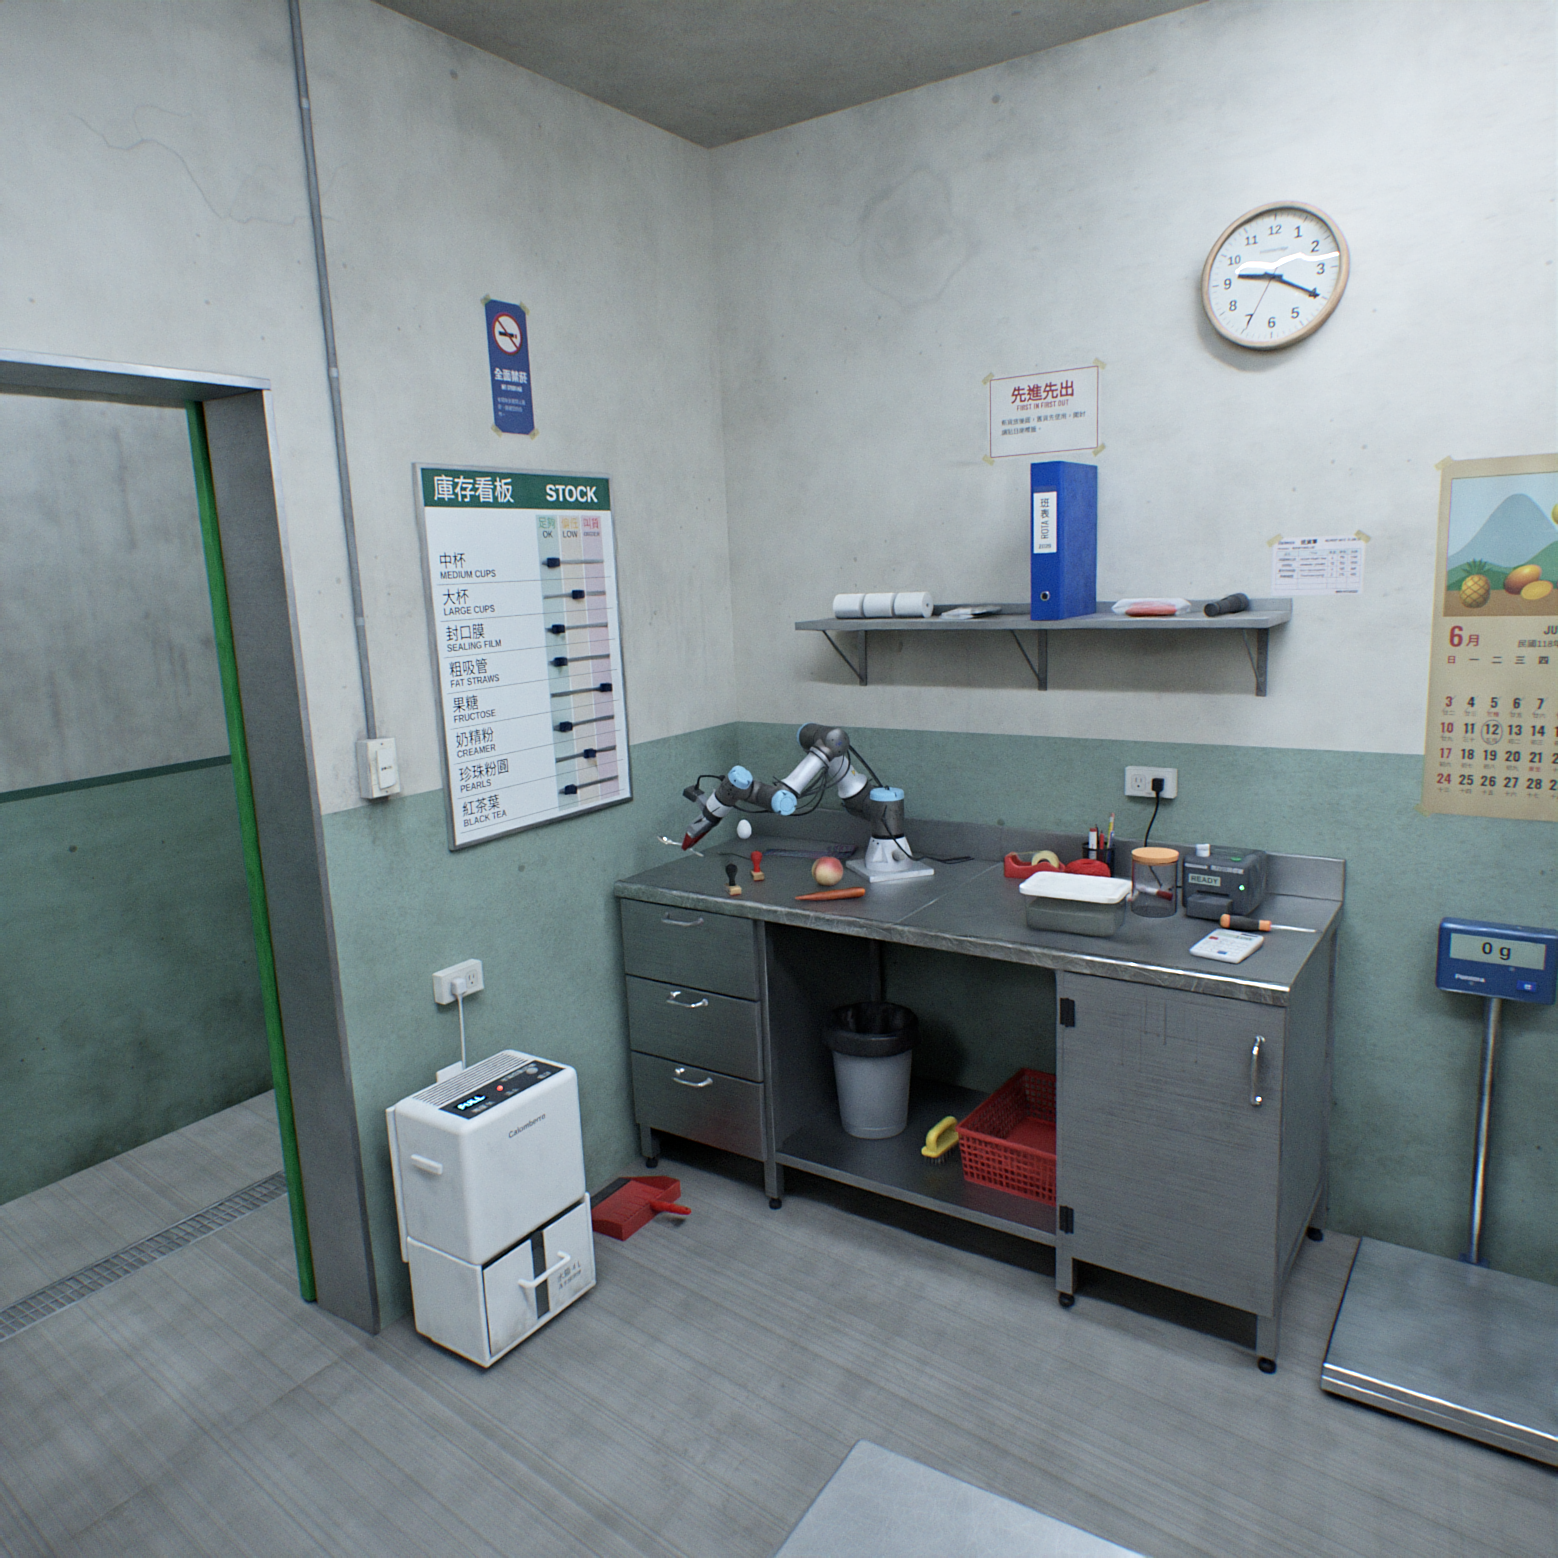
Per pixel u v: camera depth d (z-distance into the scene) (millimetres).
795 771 2980
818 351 3228
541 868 2955
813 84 2892
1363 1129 2775
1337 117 2446
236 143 2170
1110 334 2781
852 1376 2418
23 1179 3290
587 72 2767
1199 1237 2381
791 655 3456
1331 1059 2725
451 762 2675
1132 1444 2202
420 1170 2452
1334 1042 2777
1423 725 2554
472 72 2608
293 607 2325
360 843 2501
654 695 3277
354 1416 2364
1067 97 2742
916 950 3391
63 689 3289
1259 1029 2238
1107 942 2475
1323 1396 2304
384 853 2554
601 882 3147
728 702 3570
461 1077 2576
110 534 3366
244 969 3807
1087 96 2716
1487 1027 2512
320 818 2409
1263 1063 2245
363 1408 2386
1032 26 2626
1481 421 2397
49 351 1931
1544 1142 2564
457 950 2745
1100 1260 2518
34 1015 3284
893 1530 919
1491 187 2320
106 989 3444
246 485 2323
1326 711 2659
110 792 3415
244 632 2417
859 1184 2881
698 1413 2331
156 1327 2678
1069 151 2761
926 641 3198
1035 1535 909
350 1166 2546
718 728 3537
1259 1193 2294
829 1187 3154
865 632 3298
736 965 2952
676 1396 2382
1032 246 2848
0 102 1847
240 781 2506
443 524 2610
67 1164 3386
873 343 3131
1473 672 2483
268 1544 2057
